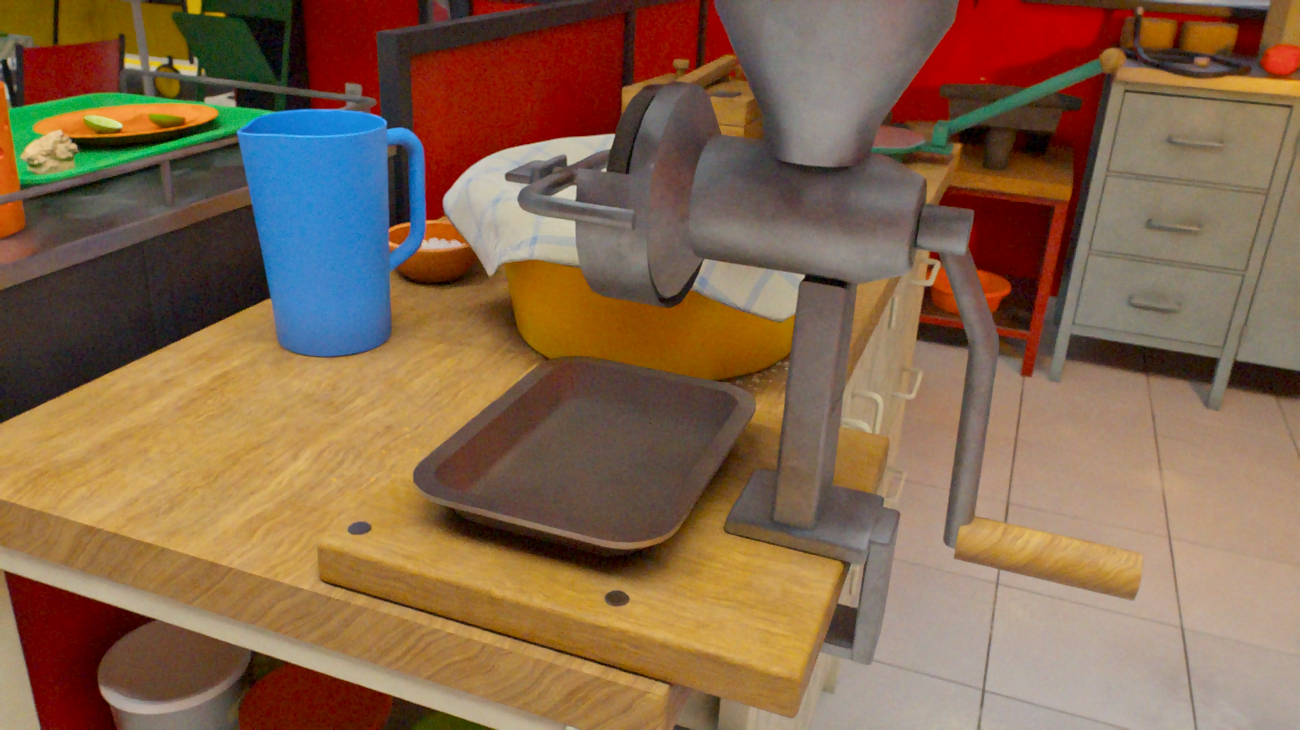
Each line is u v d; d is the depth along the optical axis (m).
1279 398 3.062
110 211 0.973
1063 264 3.486
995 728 1.773
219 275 1.061
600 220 0.566
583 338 0.911
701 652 0.554
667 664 0.564
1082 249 2.934
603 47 1.912
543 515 0.608
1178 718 1.816
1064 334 3.034
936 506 2.421
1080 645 1.985
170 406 0.841
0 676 0.805
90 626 0.928
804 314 0.598
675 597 0.592
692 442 0.758
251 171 0.868
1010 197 2.952
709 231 0.586
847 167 0.563
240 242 1.081
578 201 0.572
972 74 3.377
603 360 0.814
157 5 6.089
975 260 3.584
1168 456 2.700
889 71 0.524
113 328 0.947
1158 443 2.764
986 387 0.591
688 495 0.636
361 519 0.650
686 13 2.298
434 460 0.661
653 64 2.165
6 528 0.718
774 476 0.698
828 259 0.570
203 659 0.906
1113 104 2.777
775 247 0.577
